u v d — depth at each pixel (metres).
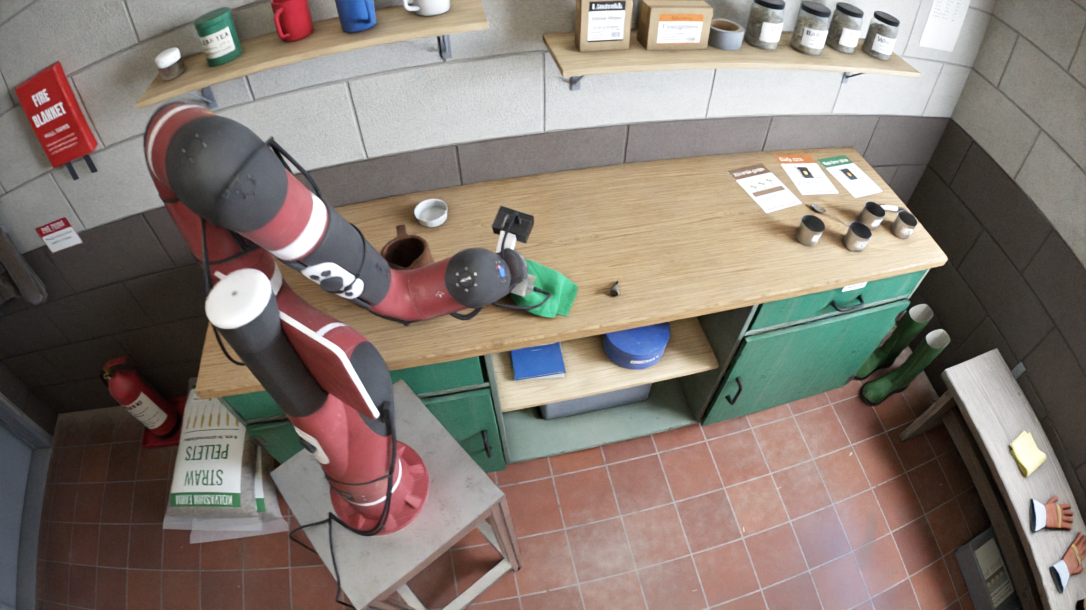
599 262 1.295
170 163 0.433
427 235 1.358
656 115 1.449
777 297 1.249
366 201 1.453
